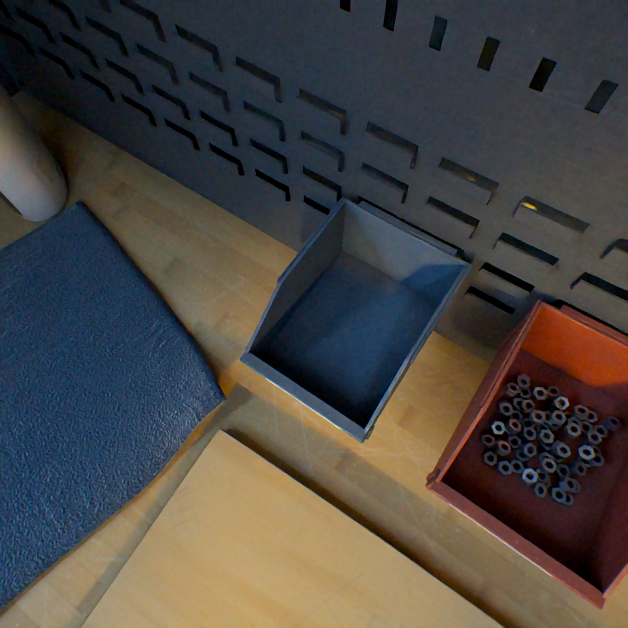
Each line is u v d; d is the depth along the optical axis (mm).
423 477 445
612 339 342
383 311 432
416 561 419
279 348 420
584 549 356
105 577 420
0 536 430
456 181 315
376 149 334
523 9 224
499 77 253
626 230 281
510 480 374
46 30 669
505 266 360
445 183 321
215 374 488
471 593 410
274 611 394
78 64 504
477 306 410
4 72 627
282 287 370
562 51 228
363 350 417
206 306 519
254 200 507
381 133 450
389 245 406
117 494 440
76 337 503
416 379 482
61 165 600
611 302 321
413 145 438
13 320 513
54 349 499
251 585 401
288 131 385
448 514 433
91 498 439
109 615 396
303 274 397
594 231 293
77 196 581
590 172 265
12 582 416
